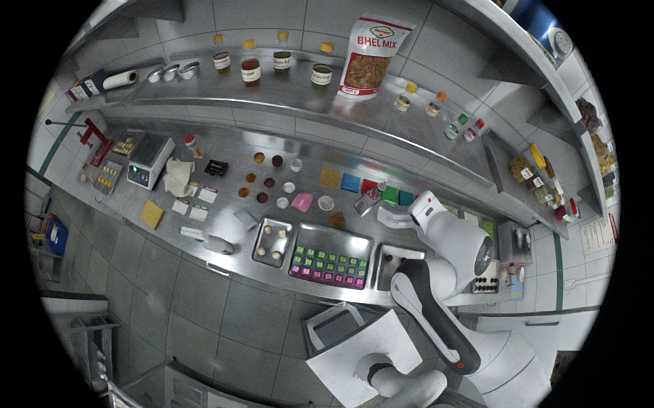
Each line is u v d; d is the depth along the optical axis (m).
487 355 0.123
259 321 1.292
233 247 0.698
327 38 0.390
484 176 0.390
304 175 0.876
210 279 1.354
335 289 0.703
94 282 0.917
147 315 1.041
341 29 0.356
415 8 0.240
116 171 0.688
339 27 0.351
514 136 0.434
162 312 1.109
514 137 0.438
